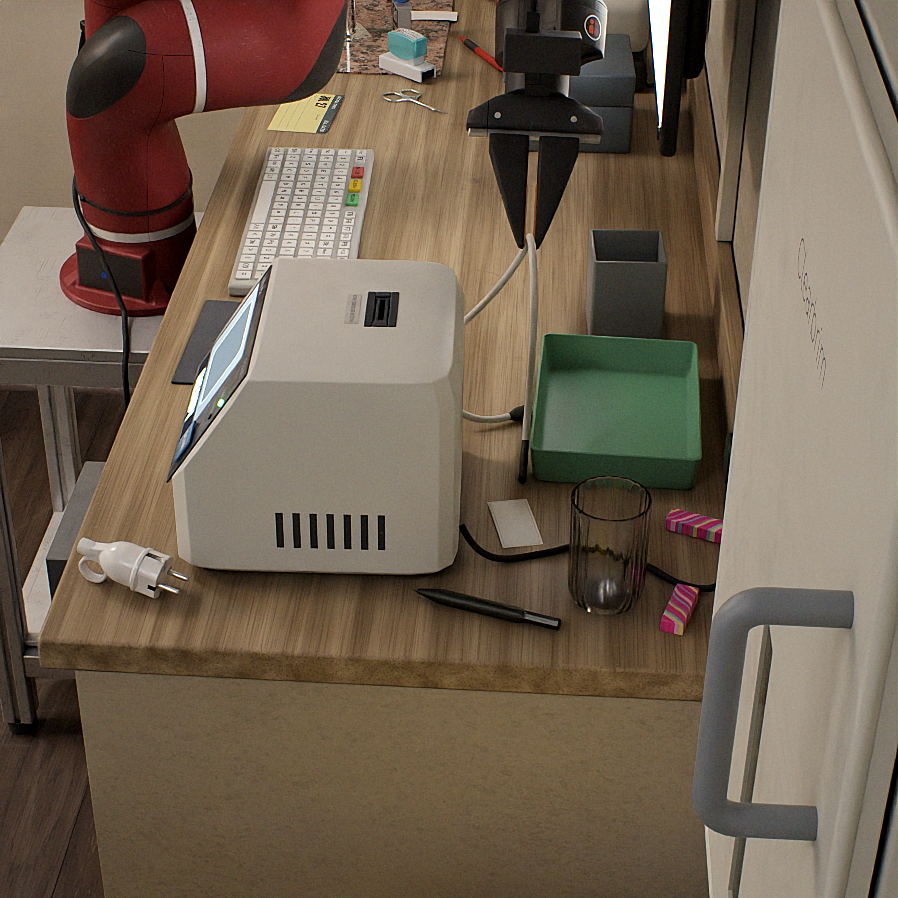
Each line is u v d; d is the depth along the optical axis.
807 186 0.541
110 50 2.041
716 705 0.451
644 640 1.502
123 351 2.166
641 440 1.745
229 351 1.580
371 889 1.632
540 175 1.675
